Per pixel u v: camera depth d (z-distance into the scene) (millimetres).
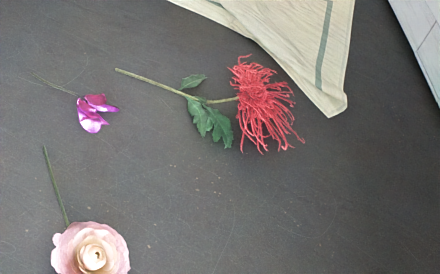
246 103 1077
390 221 1102
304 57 1250
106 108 1095
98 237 943
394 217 1108
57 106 1085
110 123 1087
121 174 1043
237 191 1068
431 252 1088
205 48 1215
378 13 1393
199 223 1026
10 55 1121
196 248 1004
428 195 1150
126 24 1208
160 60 1178
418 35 1305
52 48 1146
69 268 923
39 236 967
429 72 1277
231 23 1250
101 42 1173
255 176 1090
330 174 1124
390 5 1422
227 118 1127
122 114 1101
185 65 1183
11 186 998
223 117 1127
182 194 1046
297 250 1036
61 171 1026
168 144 1088
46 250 958
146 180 1046
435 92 1264
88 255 919
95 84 1122
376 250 1066
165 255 989
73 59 1141
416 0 1302
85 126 1070
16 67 1111
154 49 1188
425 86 1301
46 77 1111
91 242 941
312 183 1107
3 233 959
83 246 926
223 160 1093
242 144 1118
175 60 1185
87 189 1019
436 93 1263
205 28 1243
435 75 1259
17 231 965
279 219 1058
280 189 1087
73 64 1136
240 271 999
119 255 940
